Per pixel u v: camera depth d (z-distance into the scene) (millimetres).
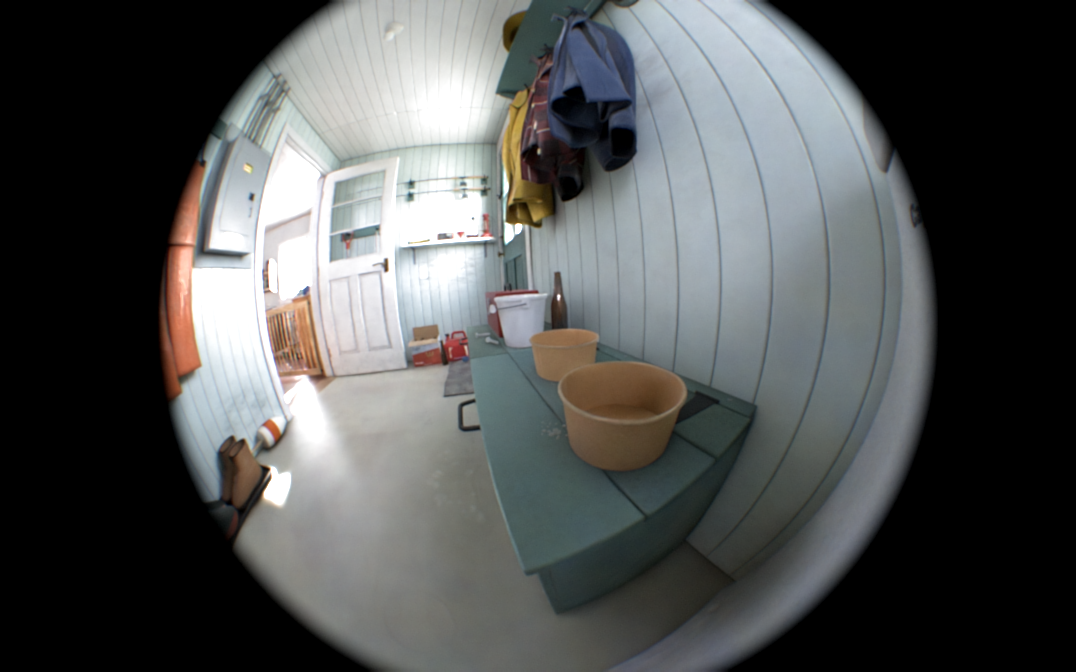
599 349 610
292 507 211
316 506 290
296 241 1910
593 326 704
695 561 245
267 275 1658
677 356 406
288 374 1199
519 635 125
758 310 236
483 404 349
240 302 357
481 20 351
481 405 346
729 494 252
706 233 302
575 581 139
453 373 1621
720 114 181
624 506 147
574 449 228
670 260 392
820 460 103
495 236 2088
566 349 405
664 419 175
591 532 125
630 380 303
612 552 143
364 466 584
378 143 1265
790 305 183
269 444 375
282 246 1762
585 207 641
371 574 177
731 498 245
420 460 700
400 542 323
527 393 386
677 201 340
